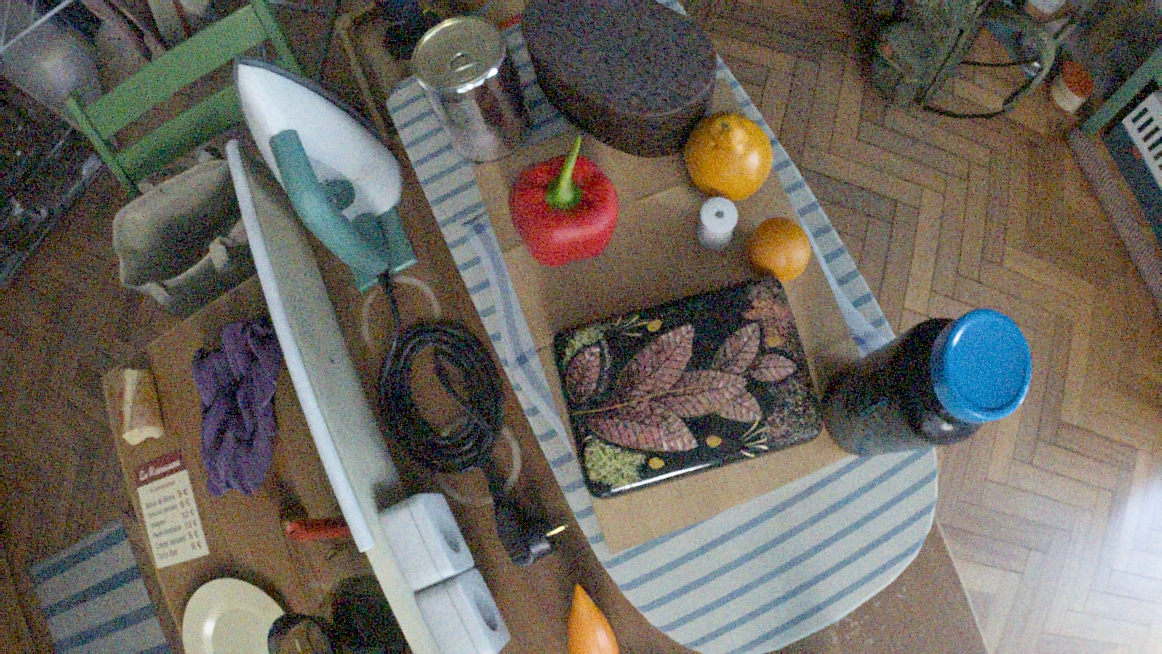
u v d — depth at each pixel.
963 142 1.489
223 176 1.004
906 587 0.539
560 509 0.596
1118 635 1.148
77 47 1.785
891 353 0.353
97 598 1.495
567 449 0.520
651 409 0.465
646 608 0.486
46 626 1.498
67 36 1.737
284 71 0.495
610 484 0.459
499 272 0.557
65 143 1.580
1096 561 1.212
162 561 0.739
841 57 1.577
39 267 1.773
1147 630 1.129
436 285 0.656
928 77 1.385
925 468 0.481
